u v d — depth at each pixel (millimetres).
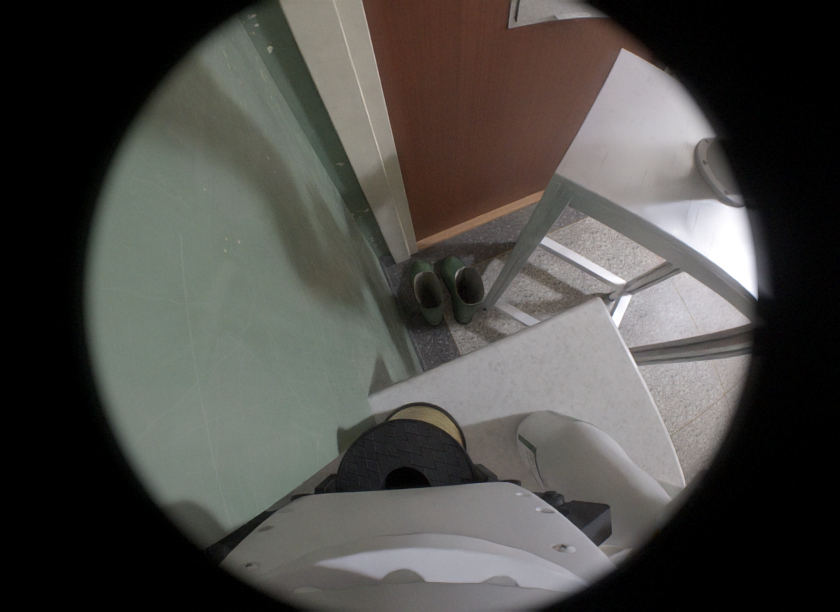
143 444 59
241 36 312
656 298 1177
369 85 520
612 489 124
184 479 66
